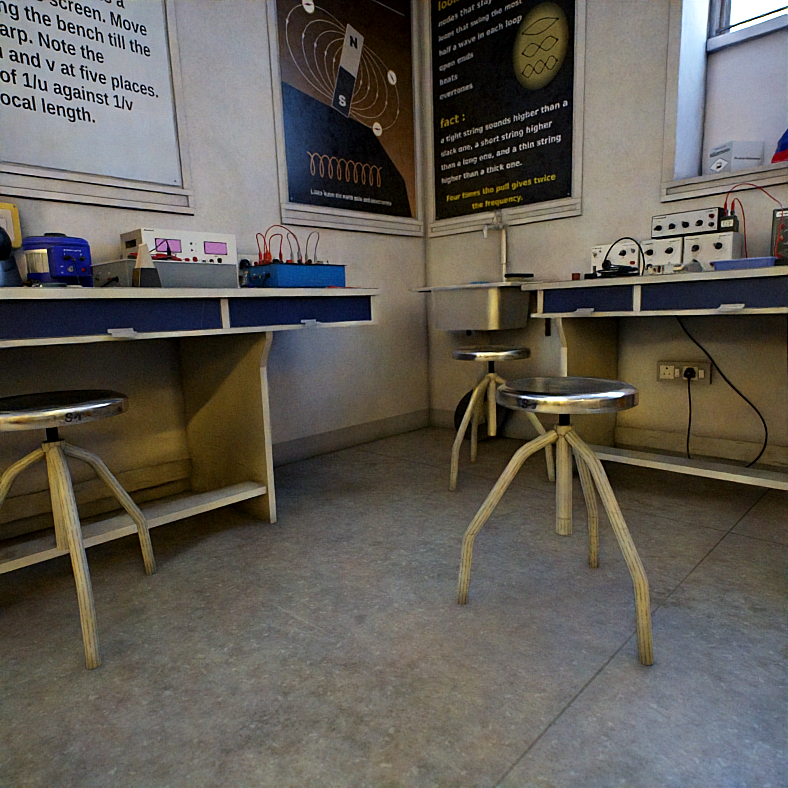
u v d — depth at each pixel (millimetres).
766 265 1668
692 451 2190
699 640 1107
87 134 1824
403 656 1084
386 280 2833
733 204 1859
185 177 2056
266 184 2303
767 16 2204
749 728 884
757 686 976
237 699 984
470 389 2938
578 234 2431
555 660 1057
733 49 2221
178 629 1208
